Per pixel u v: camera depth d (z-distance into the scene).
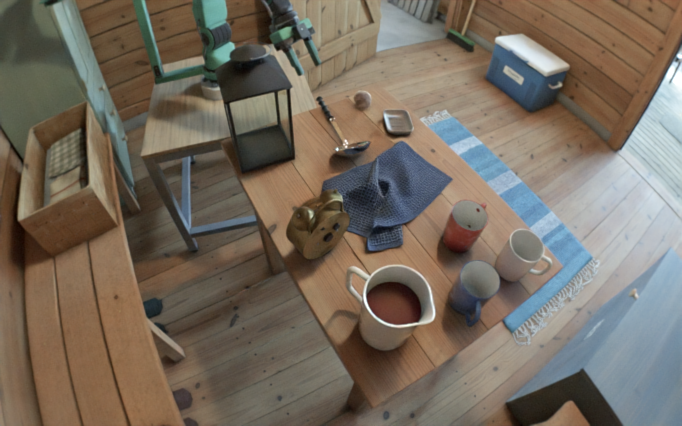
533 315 1.334
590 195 1.756
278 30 0.854
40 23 0.868
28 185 0.923
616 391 0.679
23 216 0.826
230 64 0.737
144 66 1.766
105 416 0.685
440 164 0.920
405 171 0.880
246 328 1.307
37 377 0.712
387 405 1.142
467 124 2.068
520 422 1.066
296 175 0.885
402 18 3.001
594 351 0.787
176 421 0.703
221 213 1.631
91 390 0.720
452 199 0.850
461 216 0.771
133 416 0.696
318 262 0.741
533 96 2.099
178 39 1.766
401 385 0.590
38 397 0.679
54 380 0.717
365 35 2.250
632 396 0.662
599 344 0.806
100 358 0.775
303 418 1.111
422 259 0.749
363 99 1.032
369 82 2.300
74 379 0.729
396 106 1.066
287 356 1.248
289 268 0.731
